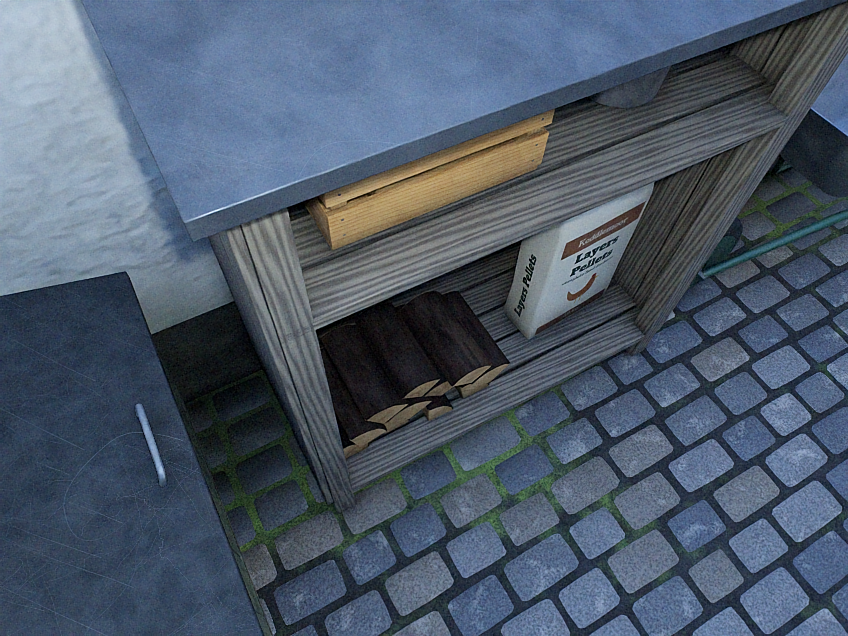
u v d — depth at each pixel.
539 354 1.644
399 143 0.530
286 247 0.663
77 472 0.828
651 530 1.518
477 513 1.525
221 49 0.555
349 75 0.558
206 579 0.784
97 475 0.832
